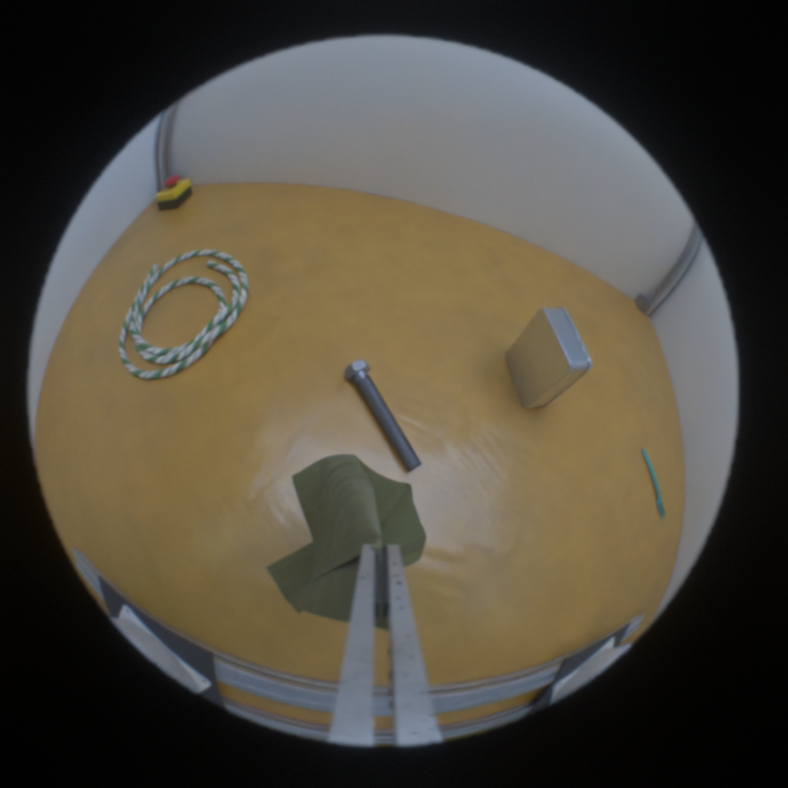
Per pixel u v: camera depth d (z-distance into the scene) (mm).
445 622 272
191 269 424
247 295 416
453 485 348
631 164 302
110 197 319
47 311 235
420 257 513
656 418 470
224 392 348
